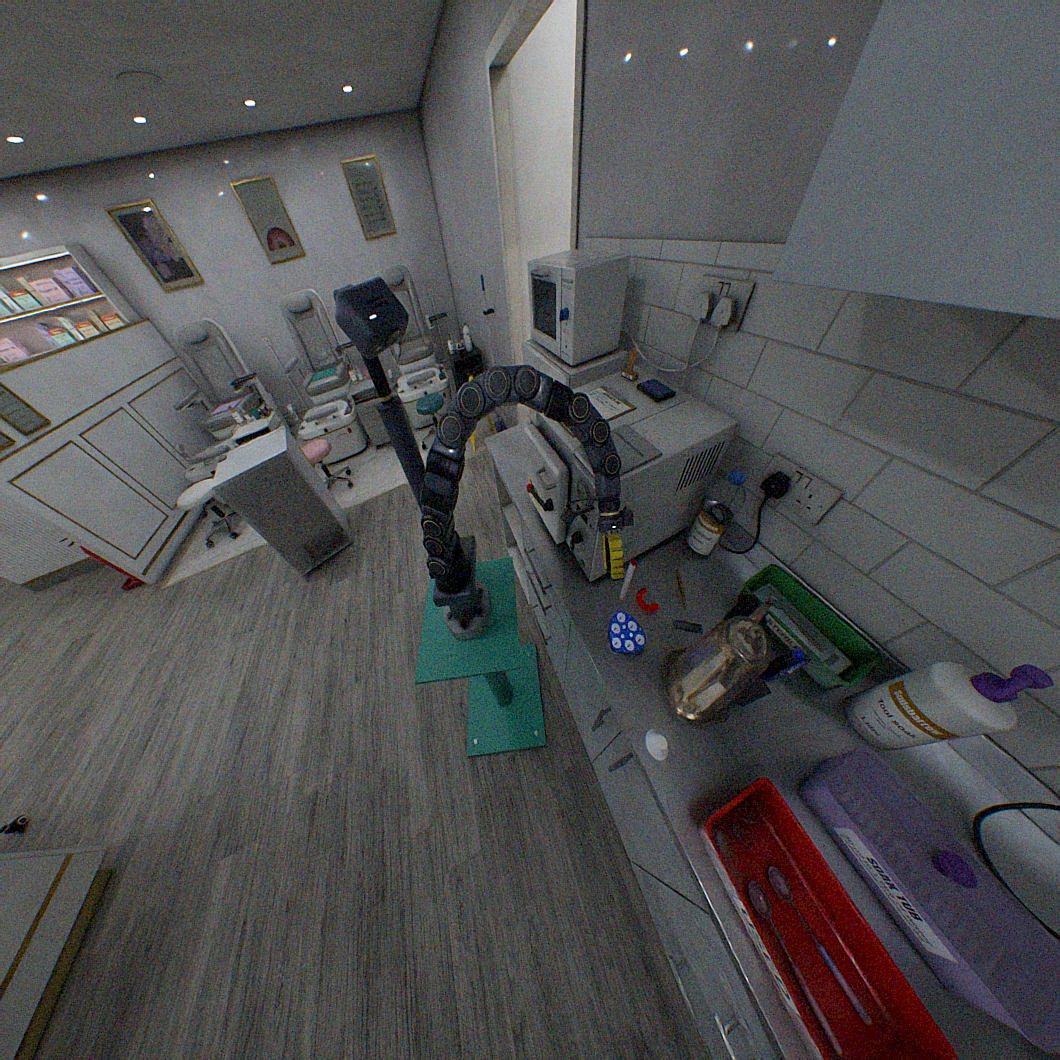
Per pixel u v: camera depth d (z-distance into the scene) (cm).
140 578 235.3
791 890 40.7
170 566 254.6
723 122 55.8
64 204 246.3
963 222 22.9
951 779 45.8
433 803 123.3
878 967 34.2
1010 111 20.0
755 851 44.3
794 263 33.9
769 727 54.1
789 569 67.5
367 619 188.3
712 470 70.6
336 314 37.1
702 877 43.7
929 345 39.7
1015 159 20.3
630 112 74.1
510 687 139.1
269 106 227.6
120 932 110.1
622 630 68.3
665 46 61.6
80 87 157.7
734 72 52.0
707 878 43.6
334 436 306.3
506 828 114.9
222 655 186.5
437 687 154.5
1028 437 34.4
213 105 207.0
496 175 161.0
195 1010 95.6
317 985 95.8
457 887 106.3
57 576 259.9
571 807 116.1
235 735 152.8
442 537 55.9
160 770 146.6
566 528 85.6
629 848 92.5
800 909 40.1
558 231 189.3
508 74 139.9
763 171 52.2
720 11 51.3
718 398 73.2
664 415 68.4
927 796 45.1
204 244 293.0
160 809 135.3
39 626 229.9
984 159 21.3
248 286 324.0
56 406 208.8
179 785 140.9
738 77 51.6
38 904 101.7
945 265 24.3
